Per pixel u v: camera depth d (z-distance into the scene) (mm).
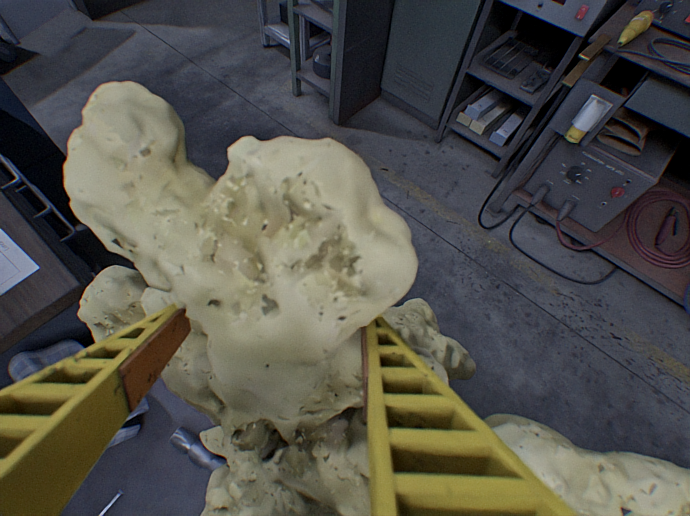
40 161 1339
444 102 1886
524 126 1628
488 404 1339
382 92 2161
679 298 1436
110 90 102
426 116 2055
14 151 1256
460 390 1359
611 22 1105
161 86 2127
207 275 107
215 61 2277
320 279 94
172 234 111
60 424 79
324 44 2215
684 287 1450
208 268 108
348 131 2029
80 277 657
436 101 1913
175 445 458
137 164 106
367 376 96
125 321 202
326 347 105
